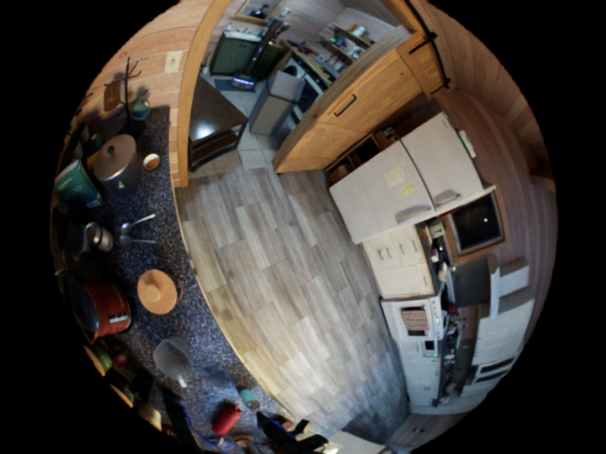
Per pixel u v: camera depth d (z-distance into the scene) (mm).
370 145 2204
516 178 708
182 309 363
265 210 1655
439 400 1121
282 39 1845
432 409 1096
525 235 674
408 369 1797
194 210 1269
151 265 349
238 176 1606
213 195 1406
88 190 174
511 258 887
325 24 1604
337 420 1078
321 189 2187
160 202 416
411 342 1750
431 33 287
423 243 1462
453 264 1661
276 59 2130
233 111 1275
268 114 1633
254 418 287
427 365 1493
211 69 1739
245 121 1328
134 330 237
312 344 1421
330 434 901
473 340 1256
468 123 1054
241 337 1128
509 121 484
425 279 1535
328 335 1547
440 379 1208
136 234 342
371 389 1523
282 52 1966
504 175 865
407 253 1671
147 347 240
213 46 1440
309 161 1877
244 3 680
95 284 136
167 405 120
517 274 687
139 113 345
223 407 266
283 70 2113
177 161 951
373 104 1157
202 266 1174
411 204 1384
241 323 1178
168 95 458
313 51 2051
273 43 1654
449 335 1465
